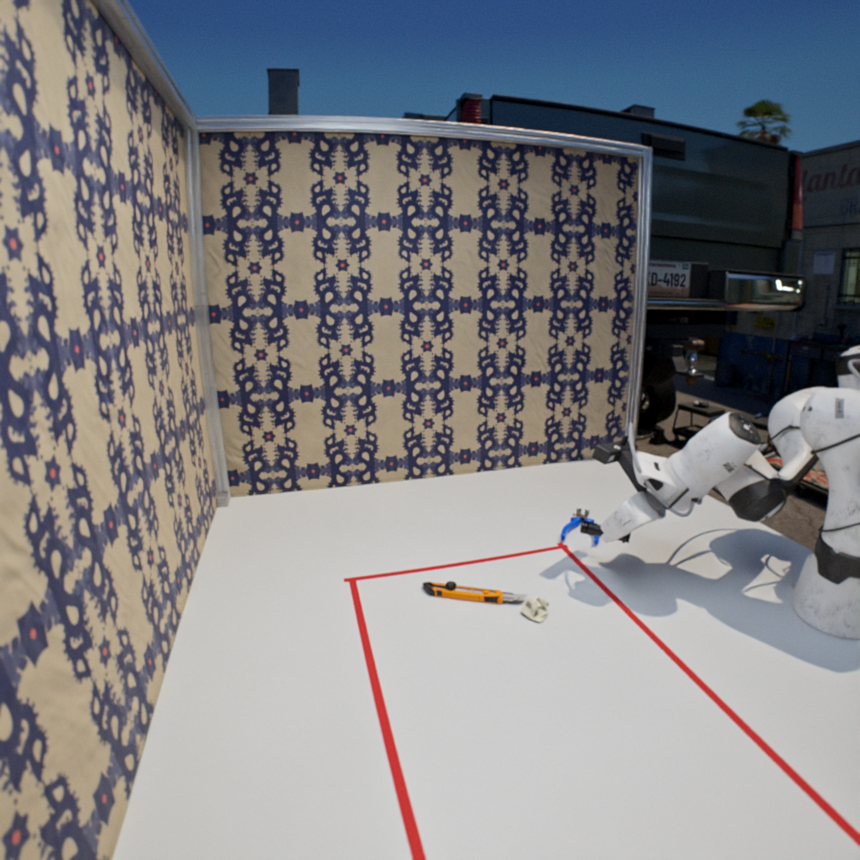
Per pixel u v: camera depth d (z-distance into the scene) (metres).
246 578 0.902
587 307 1.406
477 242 1.276
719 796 0.451
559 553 0.991
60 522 0.420
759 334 6.665
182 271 1.001
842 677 0.592
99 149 0.544
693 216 1.973
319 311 1.214
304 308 1.203
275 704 0.605
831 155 5.178
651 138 1.807
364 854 0.412
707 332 2.188
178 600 0.775
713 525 1.075
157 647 0.636
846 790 0.435
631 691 0.619
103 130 0.553
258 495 1.282
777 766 0.476
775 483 0.748
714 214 1.996
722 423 0.740
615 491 1.287
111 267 0.596
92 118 0.517
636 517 0.786
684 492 0.772
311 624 0.776
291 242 1.156
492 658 0.700
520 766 0.515
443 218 1.238
